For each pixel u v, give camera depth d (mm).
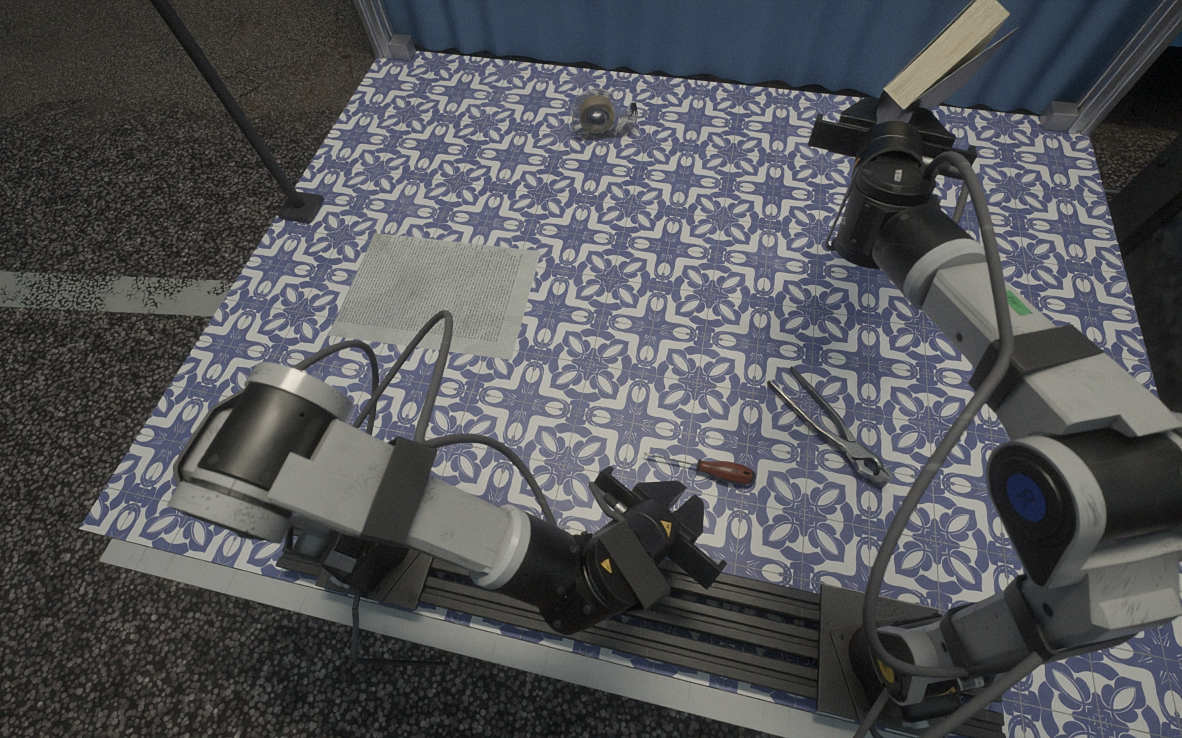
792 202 990
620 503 563
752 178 1020
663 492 608
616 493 579
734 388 826
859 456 748
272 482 317
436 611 699
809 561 709
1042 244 926
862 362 838
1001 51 989
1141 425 296
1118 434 305
